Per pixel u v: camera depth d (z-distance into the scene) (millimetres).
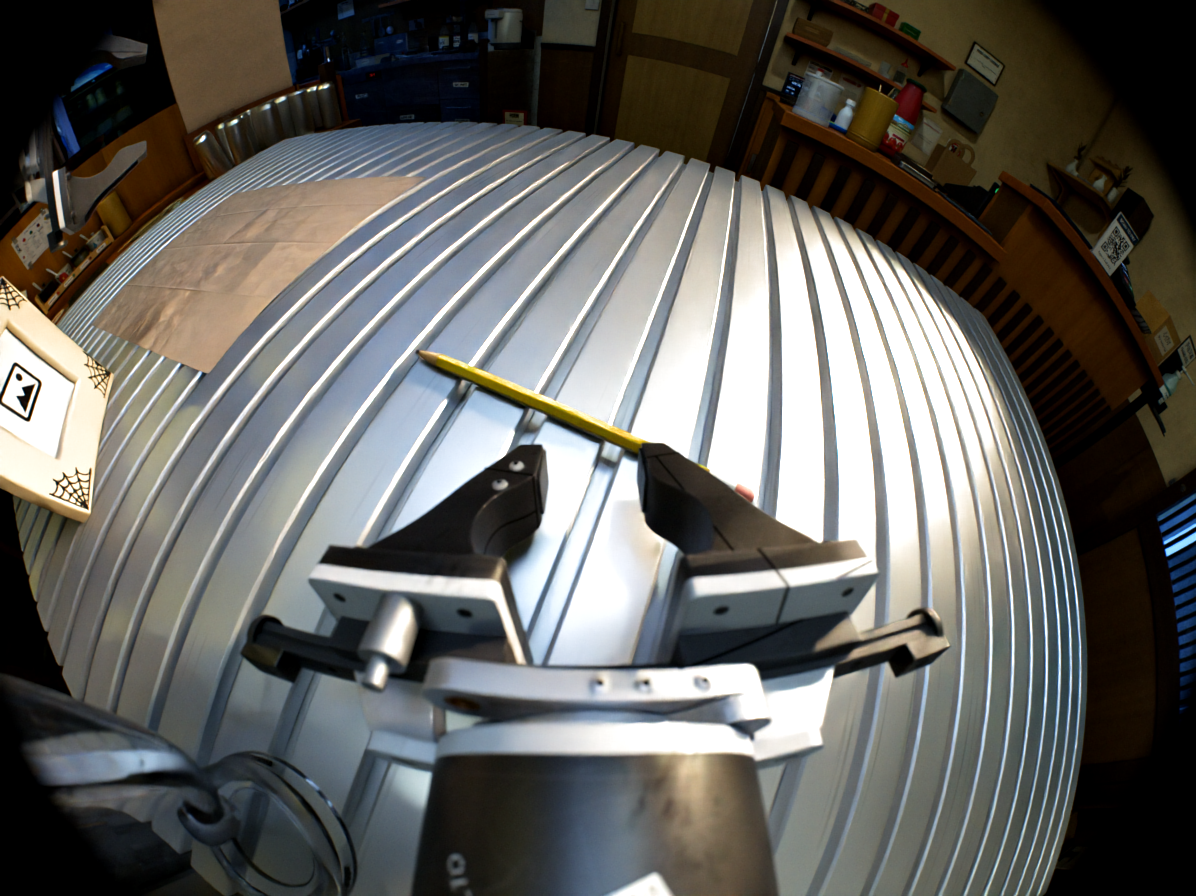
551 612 135
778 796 100
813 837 82
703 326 209
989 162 942
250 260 212
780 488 160
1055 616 133
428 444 159
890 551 150
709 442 169
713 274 242
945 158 1024
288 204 267
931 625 62
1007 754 86
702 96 1569
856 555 63
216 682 84
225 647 92
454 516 93
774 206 353
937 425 205
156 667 75
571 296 208
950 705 108
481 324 188
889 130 478
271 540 118
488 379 161
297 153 381
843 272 293
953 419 220
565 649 118
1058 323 430
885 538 155
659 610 140
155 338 162
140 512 106
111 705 54
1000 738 93
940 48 610
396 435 150
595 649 119
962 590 142
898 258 380
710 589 60
